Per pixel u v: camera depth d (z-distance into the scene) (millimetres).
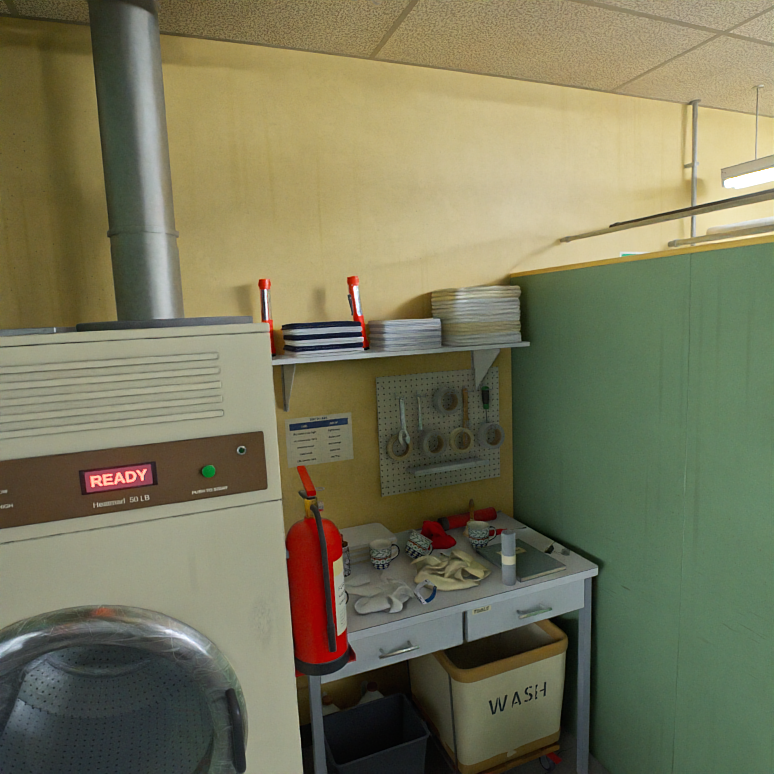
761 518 1493
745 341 1493
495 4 1803
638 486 1898
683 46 2145
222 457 1146
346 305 2236
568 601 2000
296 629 1388
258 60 2012
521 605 1922
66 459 1039
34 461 1019
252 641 1225
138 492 1093
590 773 2159
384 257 2274
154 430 1103
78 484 1051
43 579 1056
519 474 2570
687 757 1791
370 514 2375
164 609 1147
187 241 1991
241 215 2050
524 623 1936
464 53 2144
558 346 2229
